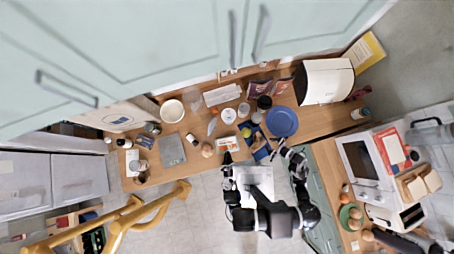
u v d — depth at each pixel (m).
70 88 0.271
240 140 0.902
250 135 0.906
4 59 0.167
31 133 0.969
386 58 0.752
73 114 0.358
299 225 0.523
